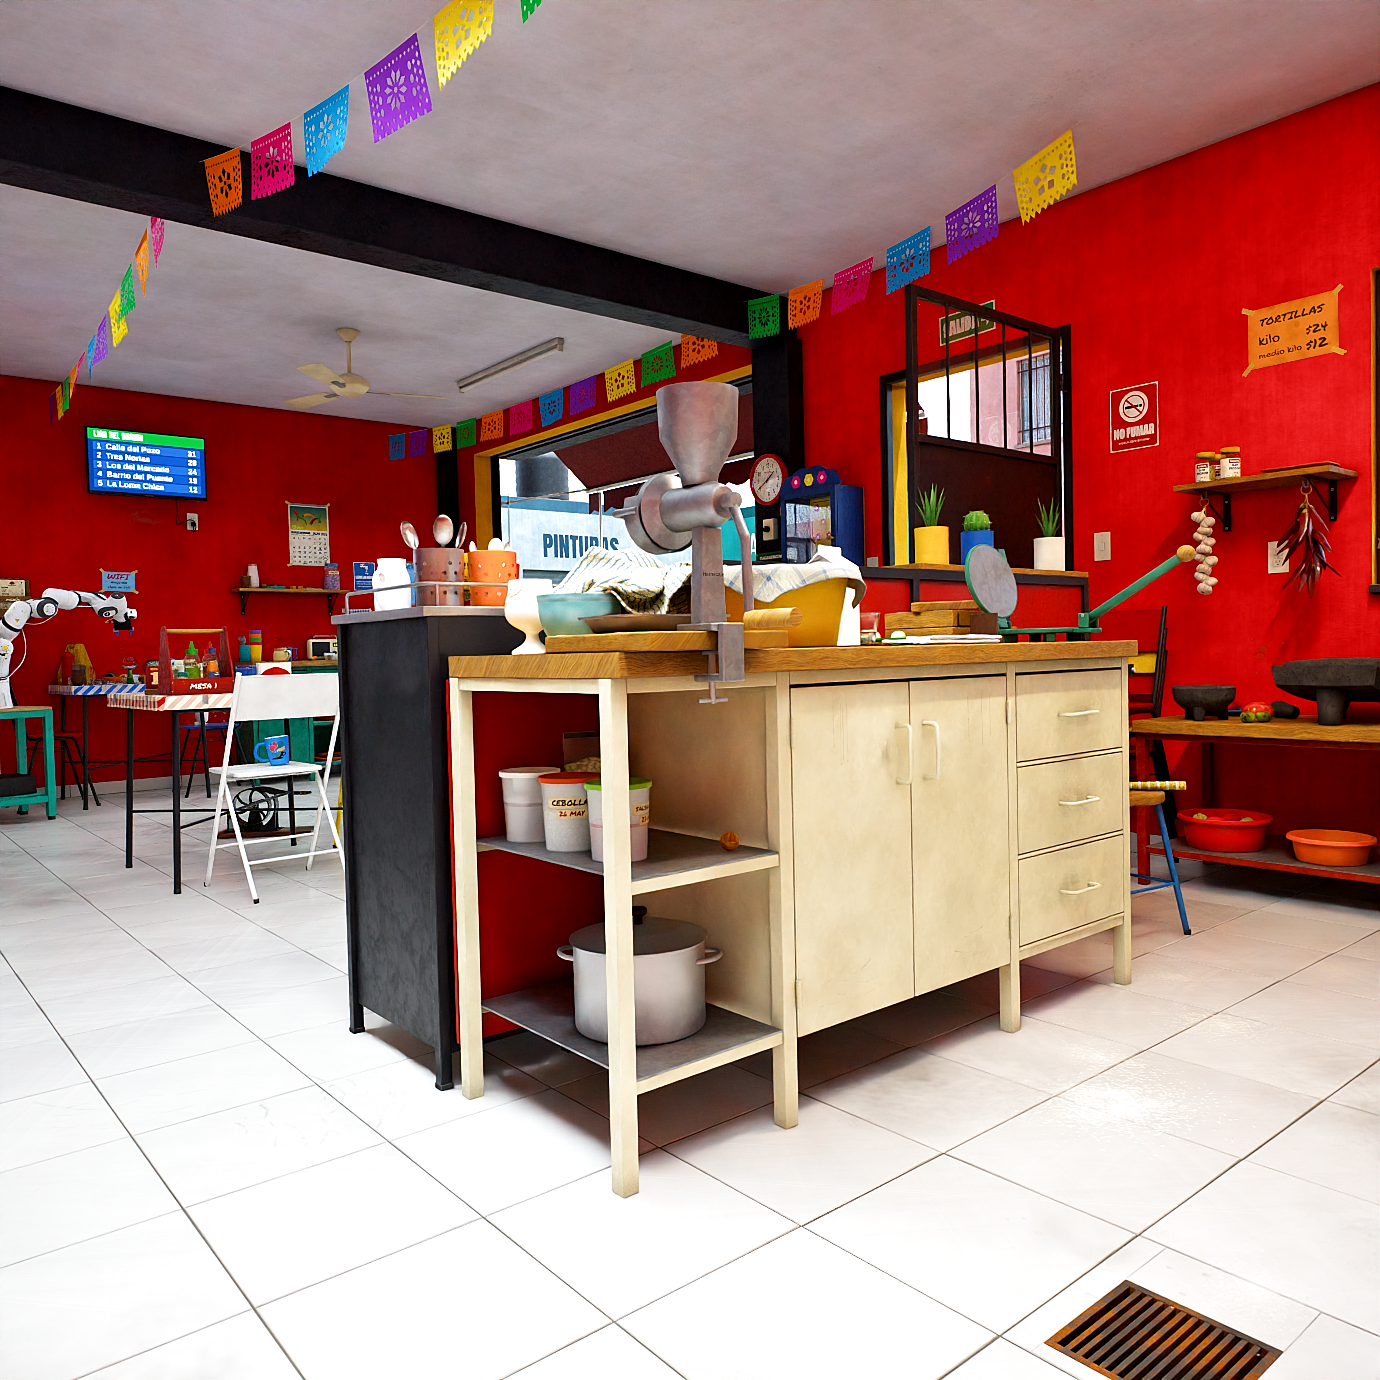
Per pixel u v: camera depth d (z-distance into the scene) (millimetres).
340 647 2431
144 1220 1656
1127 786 2667
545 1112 2011
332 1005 2664
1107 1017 2447
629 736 2257
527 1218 1634
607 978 1695
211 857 4069
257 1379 1282
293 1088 2152
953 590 3201
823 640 1996
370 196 4187
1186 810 3814
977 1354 1297
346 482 8191
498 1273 1491
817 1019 1961
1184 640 4159
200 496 7396
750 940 1989
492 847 2030
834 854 1984
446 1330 1367
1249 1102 1981
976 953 2270
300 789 7164
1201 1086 2058
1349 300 3677
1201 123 3846
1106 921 2616
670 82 3483
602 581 1966
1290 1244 1515
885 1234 1568
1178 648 4178
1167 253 4153
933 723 2127
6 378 6779
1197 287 4070
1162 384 4188
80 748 7059
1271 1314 1359
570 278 4781
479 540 8471
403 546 8490
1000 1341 1320
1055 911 2462
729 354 6104
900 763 2105
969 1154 1805
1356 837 3460
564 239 4759
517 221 4569
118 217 4430
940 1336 1331
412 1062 2277
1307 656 3821
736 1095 2067
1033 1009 2513
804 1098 2048
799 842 1928
